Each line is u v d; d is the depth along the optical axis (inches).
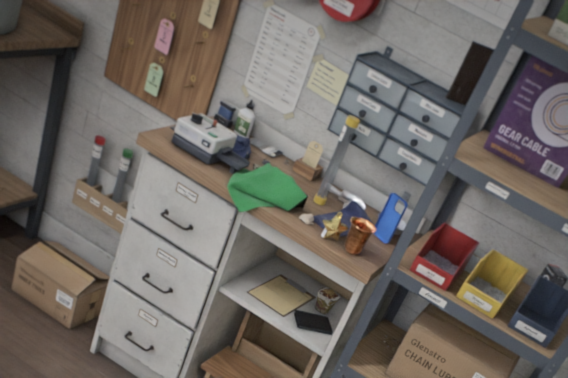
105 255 133.59
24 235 137.29
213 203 99.19
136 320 112.35
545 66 85.80
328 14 98.52
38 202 133.06
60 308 121.21
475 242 96.89
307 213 99.47
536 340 90.77
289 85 108.29
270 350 125.54
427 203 88.31
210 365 112.67
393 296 113.78
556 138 88.07
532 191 85.62
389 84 95.99
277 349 124.86
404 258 95.81
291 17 104.65
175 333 110.15
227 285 106.30
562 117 87.01
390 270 93.38
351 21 101.59
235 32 108.91
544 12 90.54
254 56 108.91
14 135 132.74
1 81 129.57
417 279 92.53
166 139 100.77
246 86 111.10
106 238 132.79
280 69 107.99
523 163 90.53
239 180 96.06
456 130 83.94
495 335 90.93
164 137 101.03
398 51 100.47
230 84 112.15
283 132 111.42
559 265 101.96
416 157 97.93
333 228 94.58
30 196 131.07
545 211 83.27
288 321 104.96
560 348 88.17
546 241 101.51
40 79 126.07
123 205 126.39
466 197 103.74
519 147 90.03
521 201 83.92
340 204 105.71
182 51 112.65
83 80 122.64
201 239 102.09
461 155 86.41
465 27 96.10
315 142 107.08
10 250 132.42
